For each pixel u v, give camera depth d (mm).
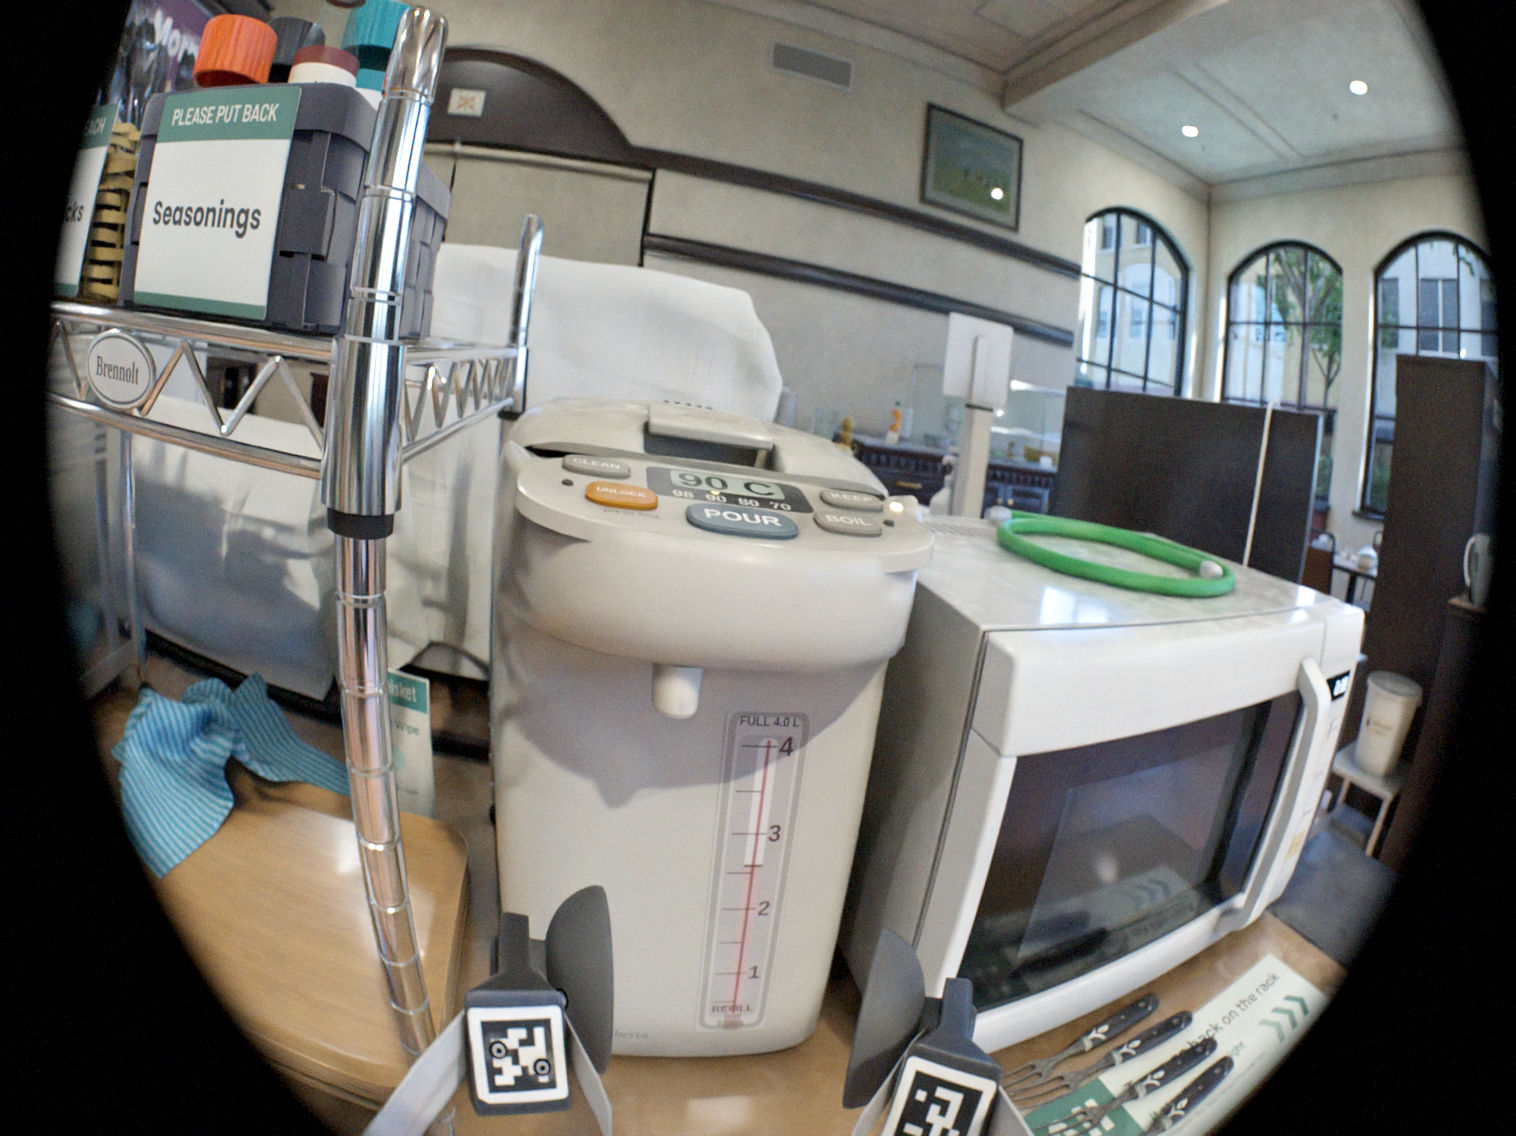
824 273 4418
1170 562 556
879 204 4441
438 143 3866
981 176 4662
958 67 4551
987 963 316
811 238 4405
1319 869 587
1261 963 359
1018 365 4845
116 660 387
